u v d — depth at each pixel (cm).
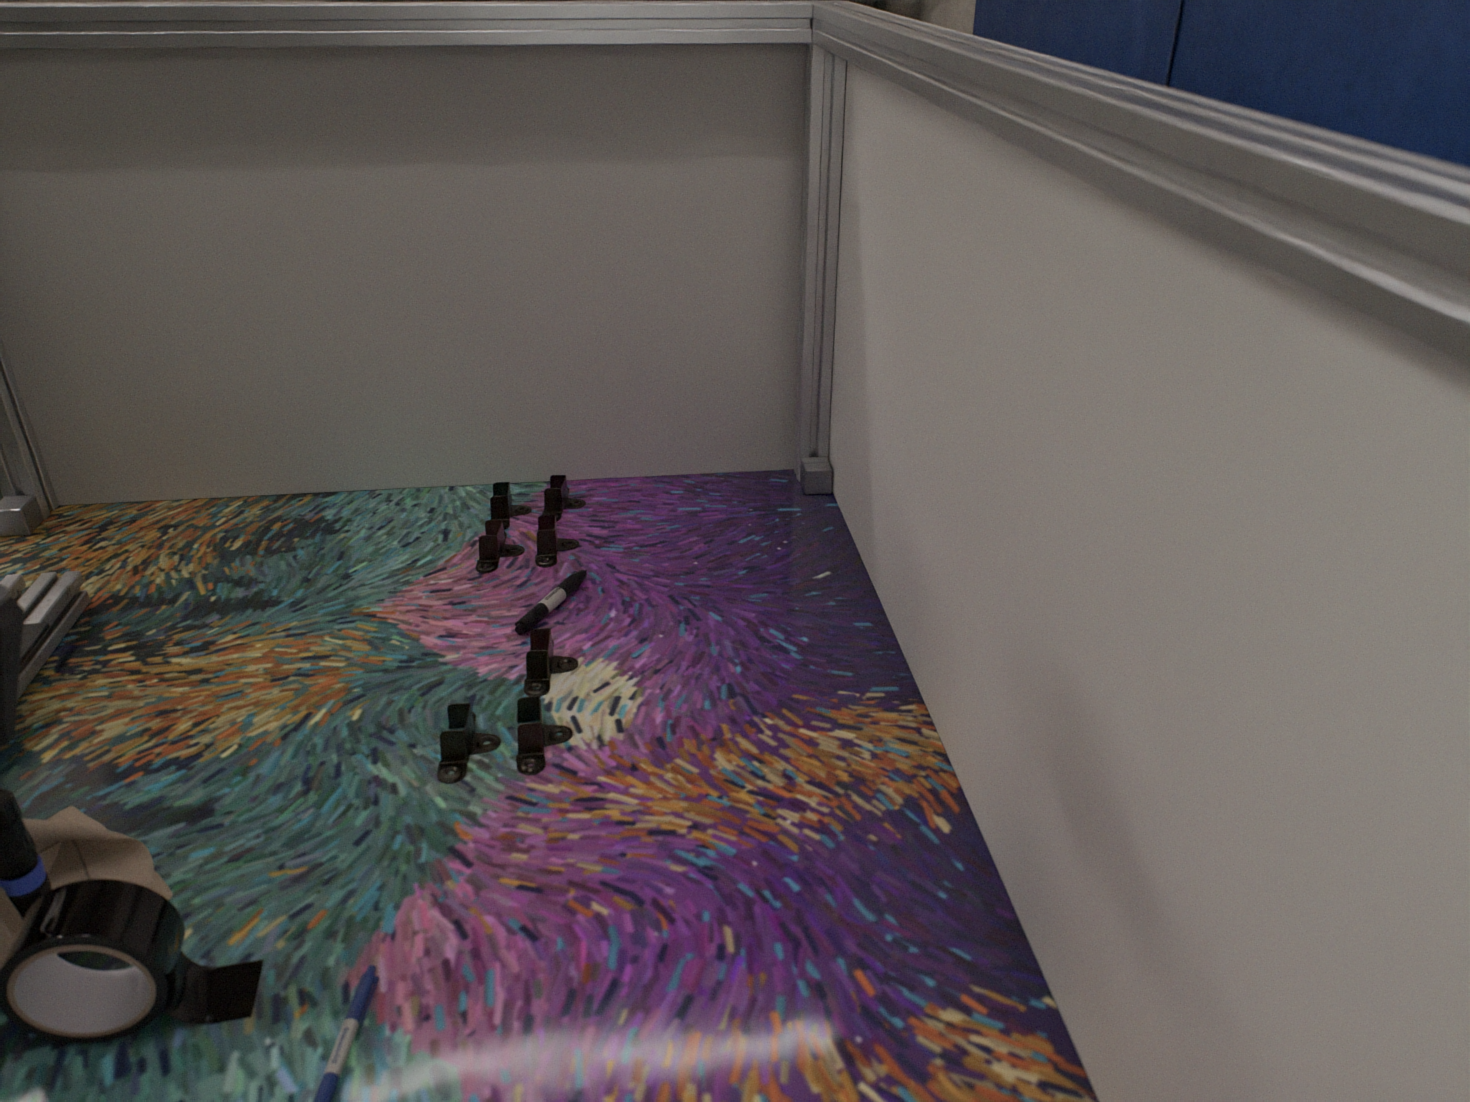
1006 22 110.1
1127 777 62.1
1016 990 76.0
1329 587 43.3
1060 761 71.7
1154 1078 60.9
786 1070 70.6
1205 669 53.0
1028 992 75.8
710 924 80.9
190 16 111.2
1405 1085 40.6
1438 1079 38.9
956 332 88.2
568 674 108.0
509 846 87.7
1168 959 58.4
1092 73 60.0
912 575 106.0
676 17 116.7
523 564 126.7
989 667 84.8
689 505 139.9
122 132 119.2
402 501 140.6
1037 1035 72.9
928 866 86.0
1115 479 61.4
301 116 120.6
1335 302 35.9
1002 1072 70.5
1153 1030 60.7
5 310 126.8
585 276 133.0
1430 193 32.6
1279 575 46.6
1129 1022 63.6
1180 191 45.3
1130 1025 63.5
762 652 111.4
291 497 141.4
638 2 117.9
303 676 107.6
